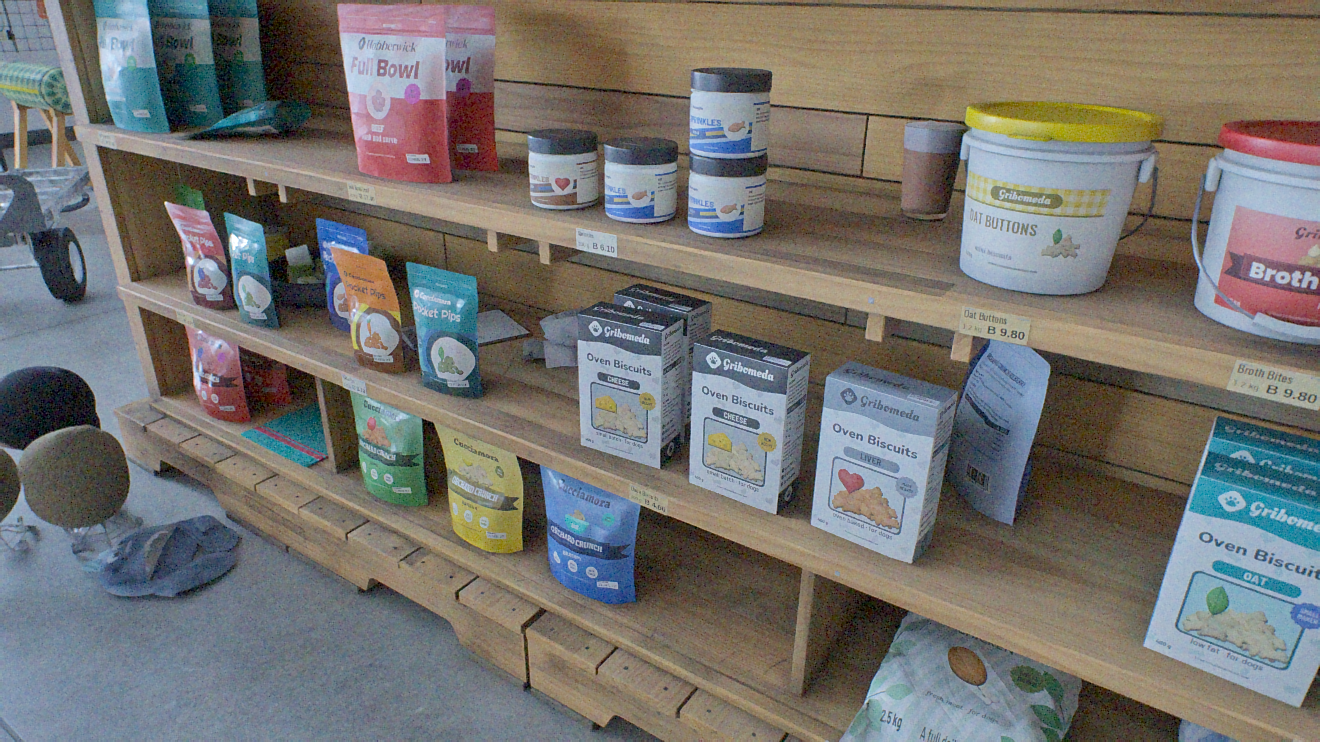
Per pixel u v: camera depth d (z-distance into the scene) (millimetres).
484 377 1426
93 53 1687
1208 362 694
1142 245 984
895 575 957
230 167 1417
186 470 1840
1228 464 792
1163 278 870
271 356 1553
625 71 1380
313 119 1803
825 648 1196
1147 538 1029
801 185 1260
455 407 1323
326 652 1440
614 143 1037
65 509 1608
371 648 1450
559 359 1466
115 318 2846
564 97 1469
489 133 1307
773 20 1211
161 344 1940
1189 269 900
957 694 1038
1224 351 694
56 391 1748
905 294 822
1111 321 755
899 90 1145
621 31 1359
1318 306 692
